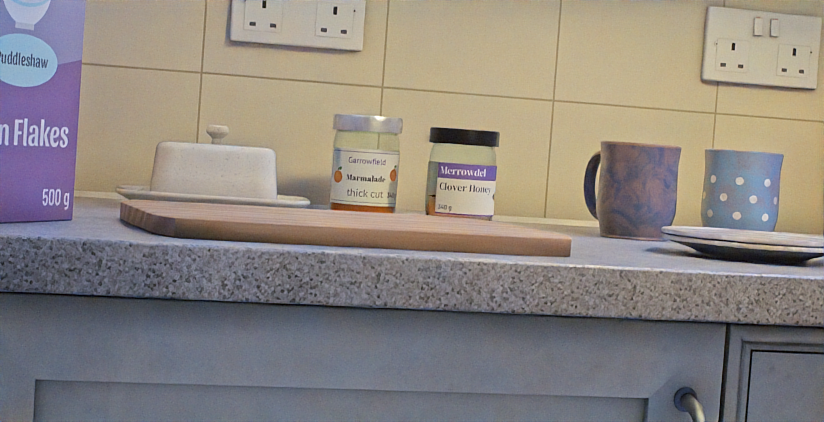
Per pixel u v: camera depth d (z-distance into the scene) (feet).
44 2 4.168
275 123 5.900
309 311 4.046
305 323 4.045
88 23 5.711
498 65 6.095
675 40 6.266
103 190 5.762
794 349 4.393
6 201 4.086
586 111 6.194
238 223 4.022
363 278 3.942
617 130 6.231
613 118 6.224
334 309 4.061
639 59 6.234
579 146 6.197
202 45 5.815
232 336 4.002
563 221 6.194
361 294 3.944
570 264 4.078
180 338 3.970
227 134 5.391
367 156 5.514
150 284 3.815
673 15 6.257
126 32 5.746
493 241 4.226
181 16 5.790
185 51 5.802
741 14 6.295
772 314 4.221
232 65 5.847
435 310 4.138
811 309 4.248
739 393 4.368
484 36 6.074
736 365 4.346
